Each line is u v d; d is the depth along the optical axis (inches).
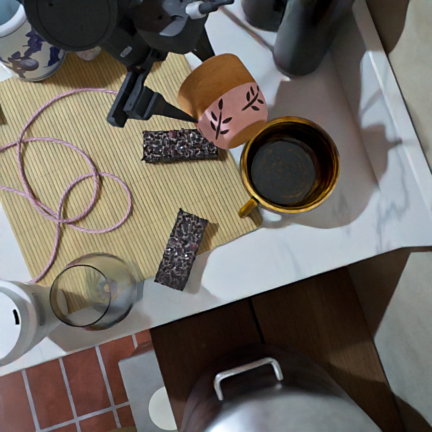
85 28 11.14
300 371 25.08
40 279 21.09
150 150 21.26
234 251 21.47
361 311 33.56
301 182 21.52
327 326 33.39
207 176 21.76
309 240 21.56
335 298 33.65
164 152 21.21
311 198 21.14
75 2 10.61
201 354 33.06
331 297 33.65
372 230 21.65
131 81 15.33
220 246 21.49
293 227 21.63
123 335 20.97
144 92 14.79
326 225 21.66
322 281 33.79
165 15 12.01
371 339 33.32
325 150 20.85
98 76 22.34
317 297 33.64
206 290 21.23
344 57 21.11
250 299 33.67
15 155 21.81
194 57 22.65
